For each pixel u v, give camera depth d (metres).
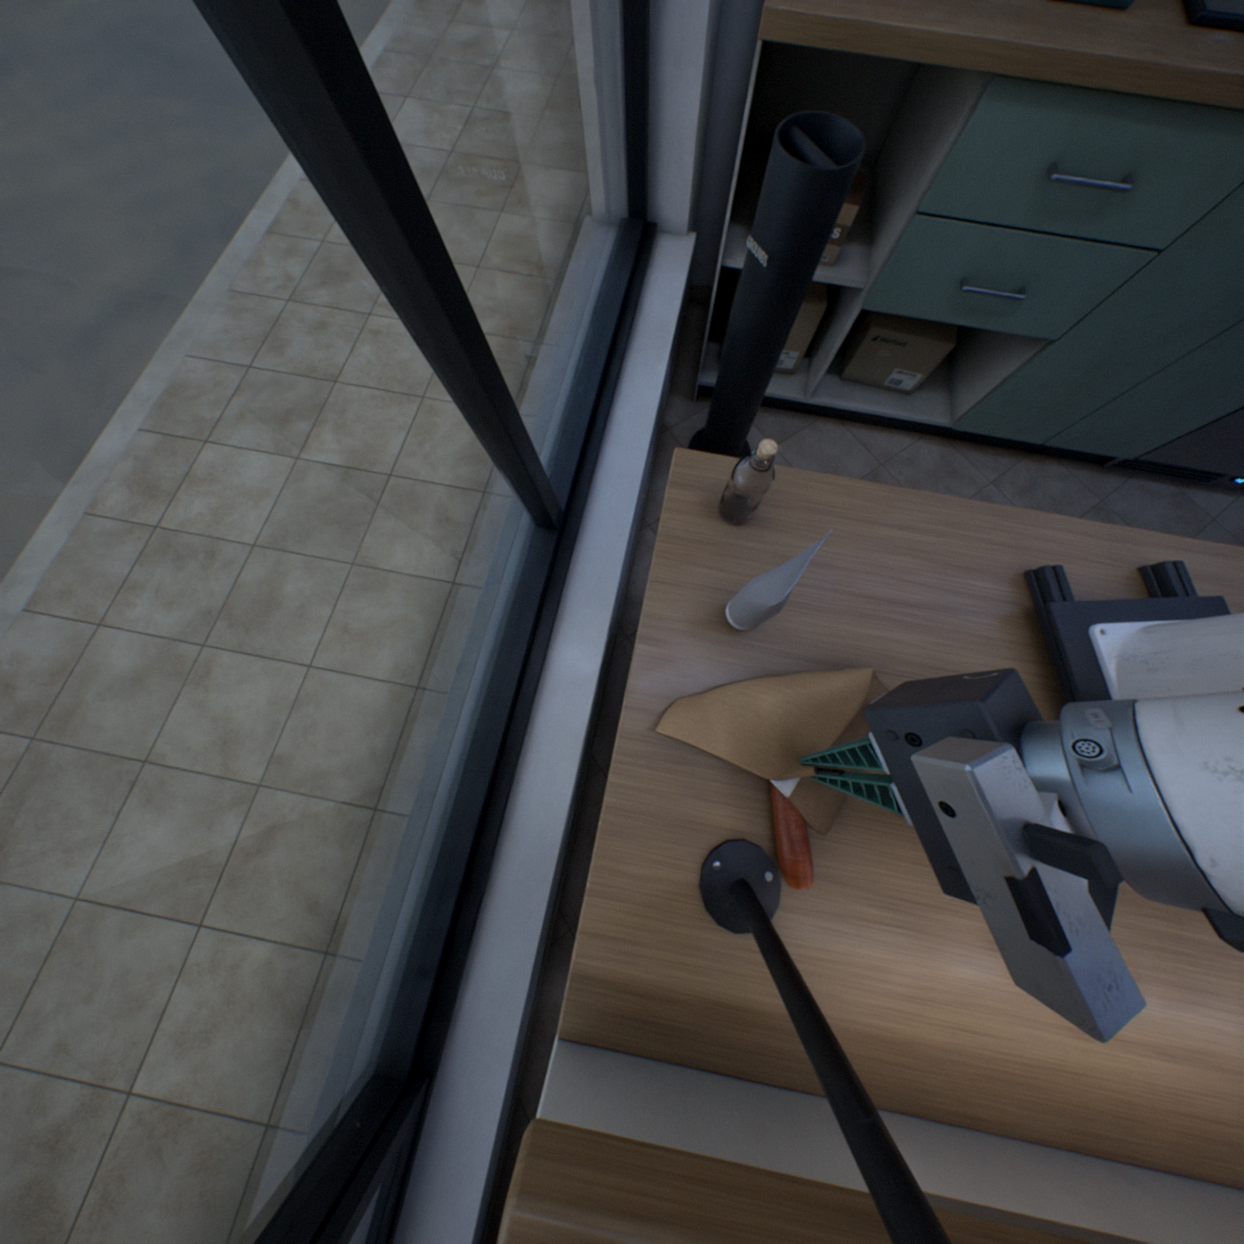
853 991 0.275
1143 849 0.120
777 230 0.691
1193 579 0.365
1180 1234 0.220
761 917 0.235
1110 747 0.132
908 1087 0.262
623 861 0.293
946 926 0.287
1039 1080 0.264
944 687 0.193
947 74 0.787
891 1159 0.114
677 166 0.958
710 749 0.272
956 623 0.348
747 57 0.992
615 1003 0.270
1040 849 0.116
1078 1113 0.260
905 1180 0.109
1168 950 0.286
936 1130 0.253
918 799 0.187
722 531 0.367
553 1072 0.243
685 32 0.763
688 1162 0.156
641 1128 0.221
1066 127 0.681
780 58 0.971
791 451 1.445
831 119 0.640
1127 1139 0.257
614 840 0.297
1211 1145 0.257
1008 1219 0.162
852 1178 0.217
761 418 1.481
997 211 0.801
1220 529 1.398
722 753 0.270
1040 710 0.330
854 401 1.379
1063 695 0.332
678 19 0.750
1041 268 0.879
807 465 1.430
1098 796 0.129
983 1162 0.239
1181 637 0.279
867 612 0.349
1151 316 0.929
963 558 0.365
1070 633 0.321
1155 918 0.291
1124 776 0.125
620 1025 0.267
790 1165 0.217
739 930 0.278
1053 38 0.601
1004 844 0.119
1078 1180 0.239
